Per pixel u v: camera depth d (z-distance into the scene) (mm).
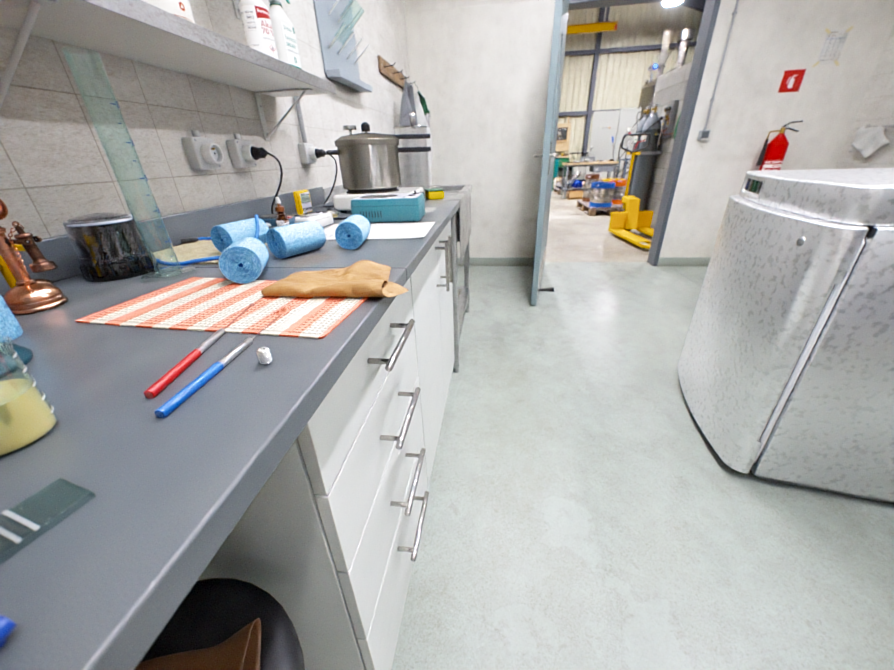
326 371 324
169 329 414
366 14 2043
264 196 1185
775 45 2677
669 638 850
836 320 946
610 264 3622
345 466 472
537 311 2623
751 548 1032
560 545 1061
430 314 1090
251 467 225
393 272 587
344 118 1787
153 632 161
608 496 1204
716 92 2848
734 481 1239
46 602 156
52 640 144
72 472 223
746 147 2985
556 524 1121
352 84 1744
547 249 4273
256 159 1049
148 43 645
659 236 3391
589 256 3923
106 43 636
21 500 205
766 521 1104
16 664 137
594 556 1028
